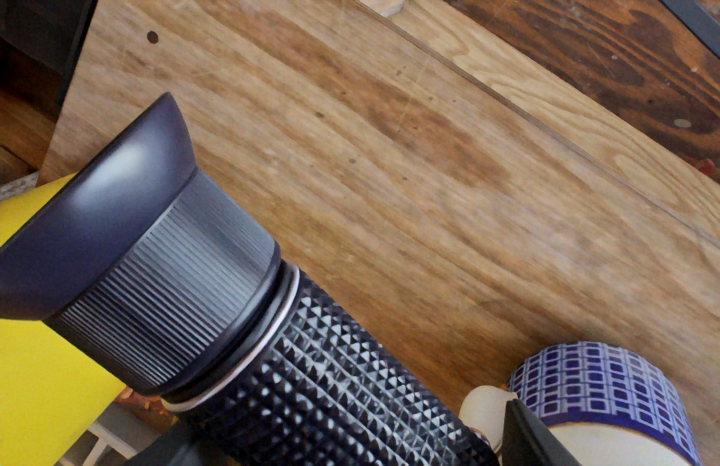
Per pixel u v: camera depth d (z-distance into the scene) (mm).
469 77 358
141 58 399
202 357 84
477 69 976
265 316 89
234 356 86
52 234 71
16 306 76
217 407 88
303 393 91
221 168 414
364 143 381
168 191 81
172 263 81
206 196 87
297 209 410
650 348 382
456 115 360
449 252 394
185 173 85
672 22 1022
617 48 1057
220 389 86
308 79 375
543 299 389
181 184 84
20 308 77
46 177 455
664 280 364
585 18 1053
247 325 90
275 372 89
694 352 376
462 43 967
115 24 395
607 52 1063
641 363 355
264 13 367
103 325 80
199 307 82
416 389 107
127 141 75
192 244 82
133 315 80
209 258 83
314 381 91
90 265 75
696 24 833
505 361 412
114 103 417
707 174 1032
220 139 406
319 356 93
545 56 1092
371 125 376
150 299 80
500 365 414
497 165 365
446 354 422
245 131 399
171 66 396
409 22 976
